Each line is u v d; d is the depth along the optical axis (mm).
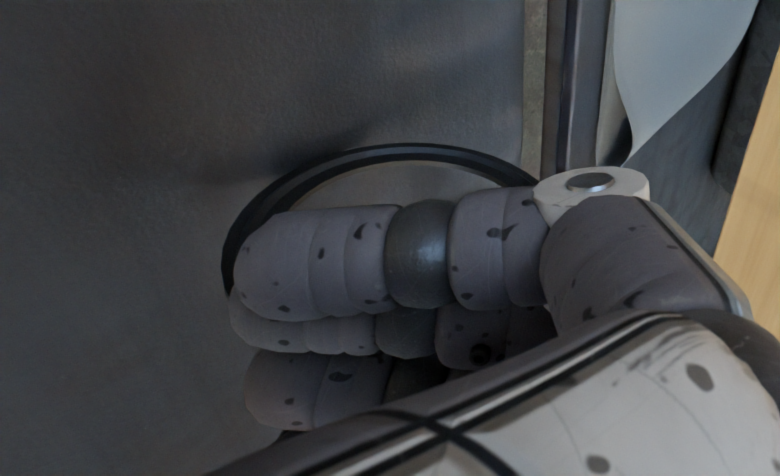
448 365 85
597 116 306
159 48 131
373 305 72
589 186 73
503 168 191
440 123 211
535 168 1945
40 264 136
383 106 187
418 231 71
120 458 173
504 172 190
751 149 152
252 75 149
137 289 152
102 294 147
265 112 156
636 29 288
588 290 54
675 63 324
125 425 169
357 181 192
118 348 156
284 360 90
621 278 53
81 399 157
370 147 185
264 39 147
